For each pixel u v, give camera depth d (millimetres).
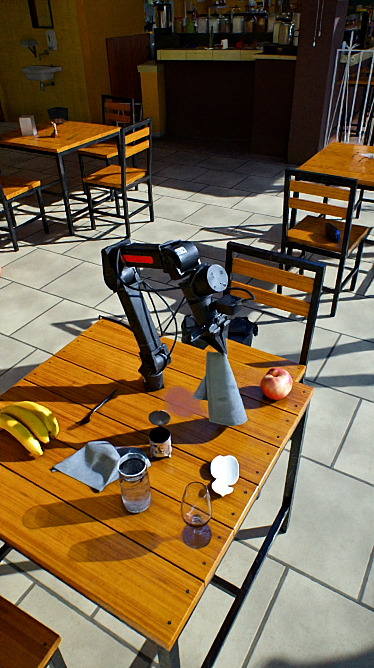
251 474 1172
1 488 1156
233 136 6637
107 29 6616
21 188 3770
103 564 997
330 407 2359
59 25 6497
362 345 2758
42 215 4038
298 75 5072
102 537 1046
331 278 3398
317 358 2672
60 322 3027
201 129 6701
